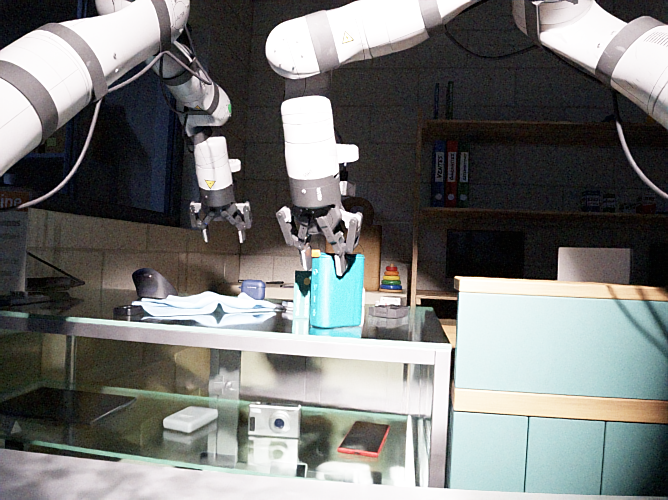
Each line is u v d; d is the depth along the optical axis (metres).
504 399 0.606
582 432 0.594
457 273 2.320
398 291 2.247
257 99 2.705
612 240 2.406
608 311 0.589
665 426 0.579
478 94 2.521
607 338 0.589
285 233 0.755
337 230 0.740
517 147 2.485
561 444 0.597
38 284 1.050
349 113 2.624
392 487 0.536
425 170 2.554
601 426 0.591
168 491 0.502
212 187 1.016
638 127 2.052
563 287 0.598
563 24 0.530
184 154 2.174
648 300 0.584
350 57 0.586
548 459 0.599
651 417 0.578
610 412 0.586
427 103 2.560
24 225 0.883
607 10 2.429
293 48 0.571
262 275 2.675
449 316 2.517
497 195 2.495
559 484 0.596
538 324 0.602
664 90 0.421
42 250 1.215
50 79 0.459
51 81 0.460
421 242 2.548
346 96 2.627
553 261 2.445
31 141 0.453
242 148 2.668
